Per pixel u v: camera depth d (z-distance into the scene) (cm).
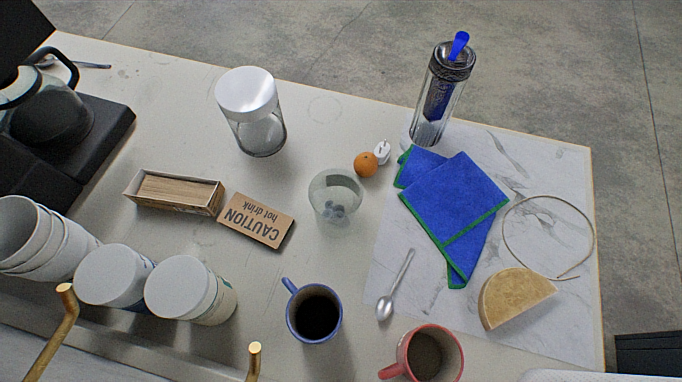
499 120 187.1
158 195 63.6
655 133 184.7
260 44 211.7
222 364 52.2
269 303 57.3
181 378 43.6
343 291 58.3
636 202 165.4
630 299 144.7
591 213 65.4
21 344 38.6
